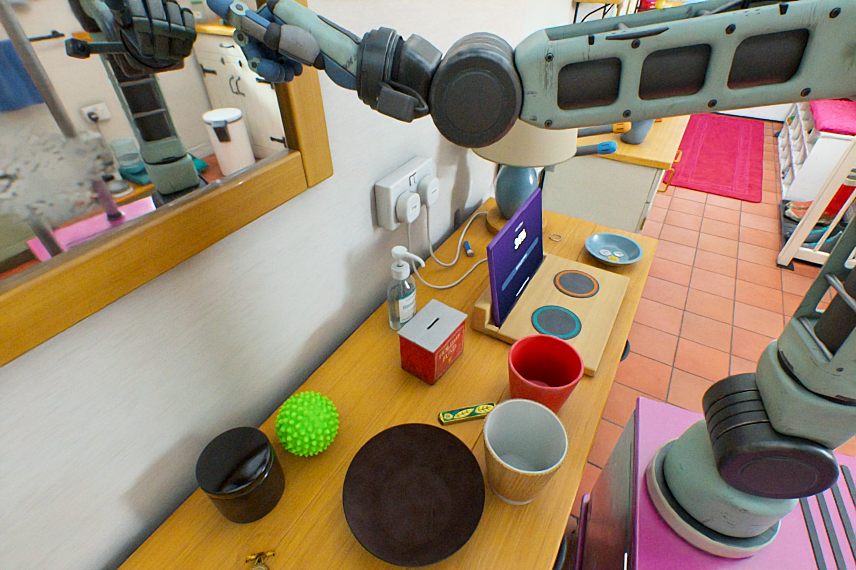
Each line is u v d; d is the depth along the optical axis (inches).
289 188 21.34
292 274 25.07
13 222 12.92
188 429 22.10
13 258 13.20
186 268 18.97
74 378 16.38
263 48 15.15
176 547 20.68
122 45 13.83
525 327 30.64
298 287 25.91
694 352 71.14
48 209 13.53
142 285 17.49
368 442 22.62
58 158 13.35
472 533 19.05
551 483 22.76
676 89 13.06
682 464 27.02
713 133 146.03
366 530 20.21
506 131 14.02
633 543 27.18
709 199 111.05
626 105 13.07
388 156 29.57
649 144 60.32
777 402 20.41
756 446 21.36
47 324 14.12
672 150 58.55
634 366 69.10
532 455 23.20
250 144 19.18
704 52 12.26
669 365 69.23
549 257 37.16
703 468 25.68
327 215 26.05
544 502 22.01
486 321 30.60
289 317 26.10
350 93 24.30
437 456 23.30
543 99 13.34
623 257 37.98
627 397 64.54
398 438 23.44
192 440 22.59
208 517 21.72
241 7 13.06
